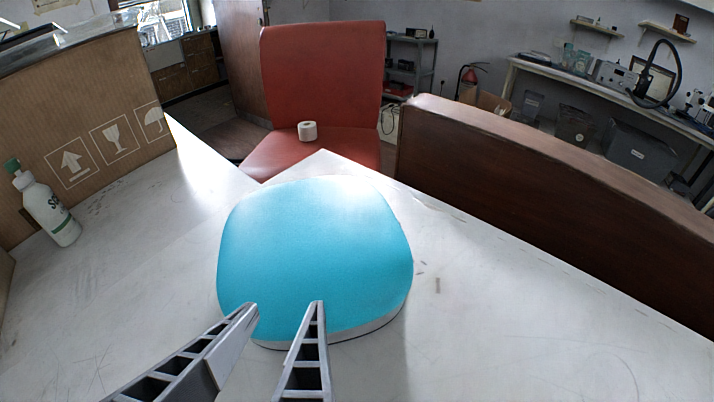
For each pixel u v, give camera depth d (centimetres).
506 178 28.6
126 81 27.3
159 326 14.2
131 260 20.6
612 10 103.0
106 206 27.1
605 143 133.0
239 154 178.3
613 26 103.7
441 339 14.6
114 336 12.8
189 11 418.0
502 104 157.0
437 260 19.6
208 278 17.8
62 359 10.1
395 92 232.8
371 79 90.1
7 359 9.1
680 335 10.8
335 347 14.4
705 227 13.9
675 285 16.6
